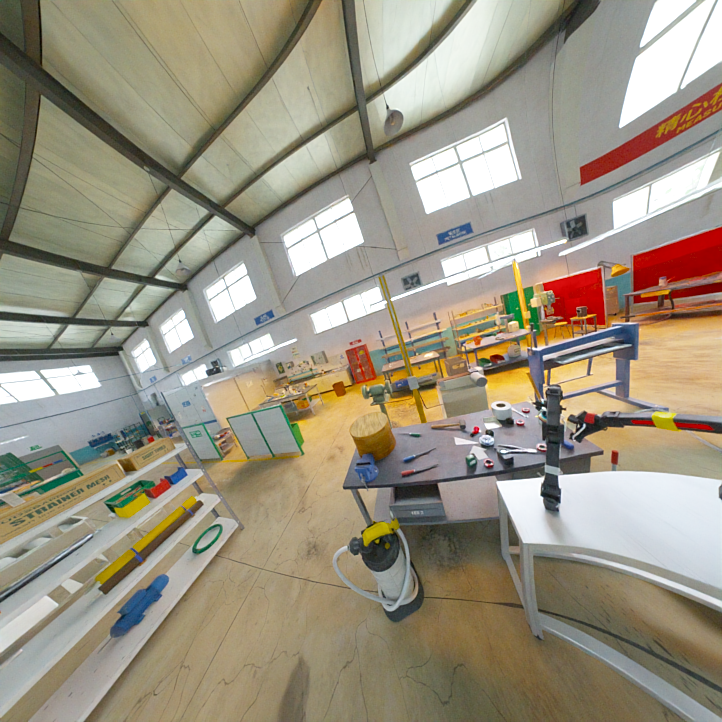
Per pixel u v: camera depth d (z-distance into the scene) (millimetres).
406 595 946
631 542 504
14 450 8217
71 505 1009
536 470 924
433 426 1576
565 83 3767
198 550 1581
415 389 2236
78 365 10235
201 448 4230
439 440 1398
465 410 2231
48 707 1059
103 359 11382
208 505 1723
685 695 595
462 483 1562
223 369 7187
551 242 3121
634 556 483
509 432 1191
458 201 5273
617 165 4022
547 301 3409
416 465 1229
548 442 698
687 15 3640
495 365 3900
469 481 1553
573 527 577
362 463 1259
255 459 3669
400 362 4796
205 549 1586
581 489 679
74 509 985
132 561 1160
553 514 643
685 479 603
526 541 600
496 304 5378
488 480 1486
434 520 1330
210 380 5488
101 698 1001
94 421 10274
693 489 578
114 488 1129
